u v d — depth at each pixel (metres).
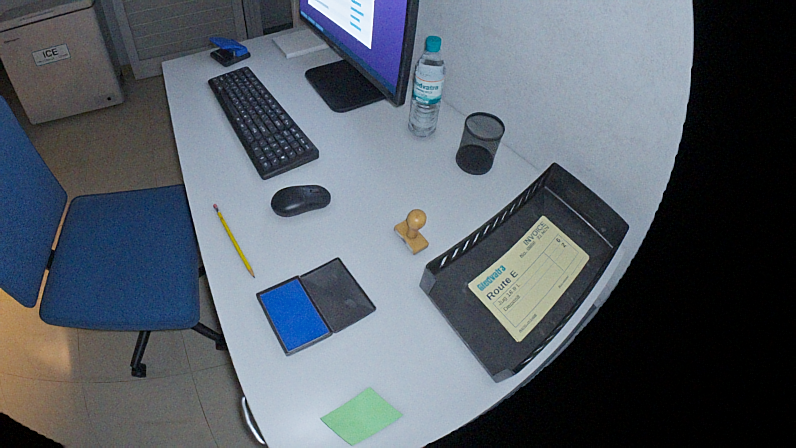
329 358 0.316
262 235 0.530
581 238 0.316
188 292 0.667
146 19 2.469
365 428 0.191
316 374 0.297
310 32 1.225
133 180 1.630
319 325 0.357
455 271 0.383
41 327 0.857
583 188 0.362
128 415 0.563
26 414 0.388
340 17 0.816
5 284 0.539
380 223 0.507
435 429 0.135
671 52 0.190
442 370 0.246
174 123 0.866
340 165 0.652
